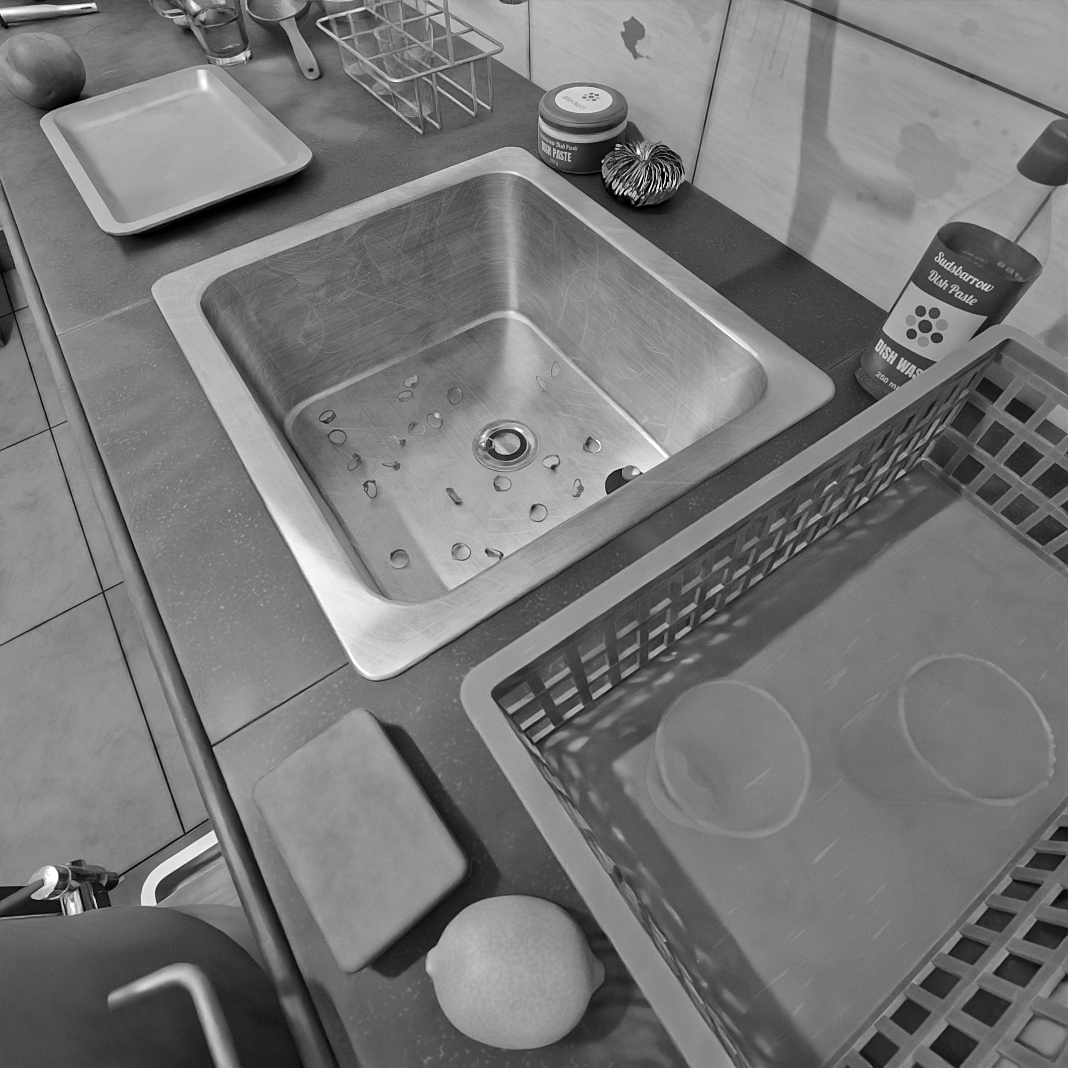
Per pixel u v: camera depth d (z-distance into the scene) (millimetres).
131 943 271
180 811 1067
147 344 481
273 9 853
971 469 403
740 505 272
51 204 594
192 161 628
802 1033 249
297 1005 254
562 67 665
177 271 527
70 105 666
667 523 384
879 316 484
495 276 704
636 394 623
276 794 278
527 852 289
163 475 411
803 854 284
